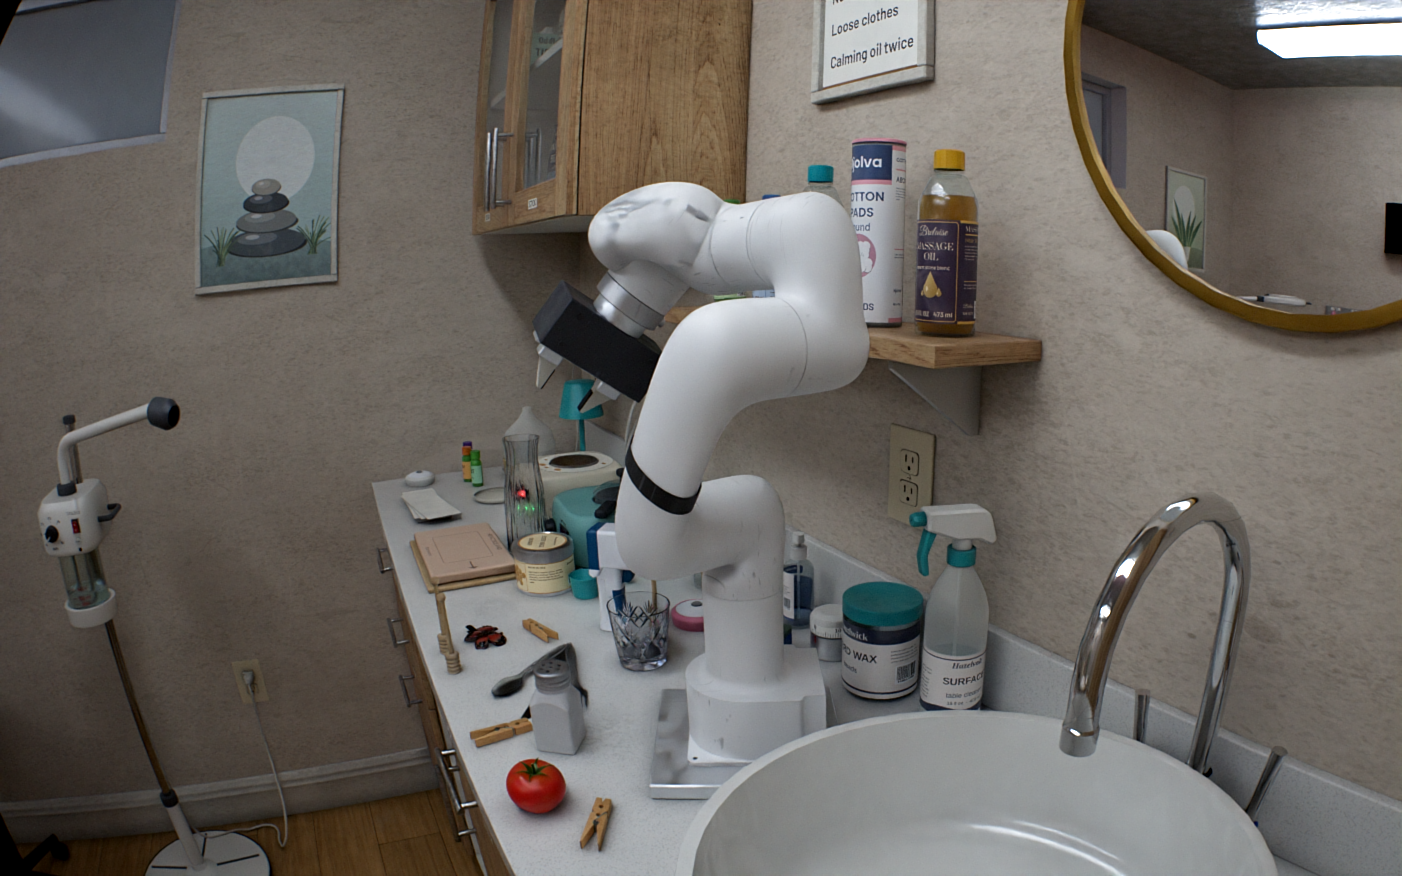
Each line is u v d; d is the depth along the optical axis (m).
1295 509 0.623
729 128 1.244
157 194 1.289
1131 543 0.507
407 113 1.640
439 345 1.809
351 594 1.752
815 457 1.200
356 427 1.711
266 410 1.560
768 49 1.195
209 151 1.348
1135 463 0.758
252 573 1.580
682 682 0.970
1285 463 0.628
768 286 0.695
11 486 1.122
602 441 1.910
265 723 1.622
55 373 1.183
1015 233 0.848
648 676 0.978
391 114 1.616
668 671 0.995
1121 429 0.767
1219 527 0.562
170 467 1.416
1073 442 0.817
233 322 1.475
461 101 1.715
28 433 1.147
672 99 1.176
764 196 1.076
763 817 0.579
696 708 0.785
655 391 0.616
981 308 0.902
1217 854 0.506
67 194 1.128
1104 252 0.759
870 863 0.618
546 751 0.793
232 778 1.562
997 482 0.911
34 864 0.983
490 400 1.914
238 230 1.438
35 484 1.170
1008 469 0.895
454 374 1.845
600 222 0.762
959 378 0.889
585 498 1.368
